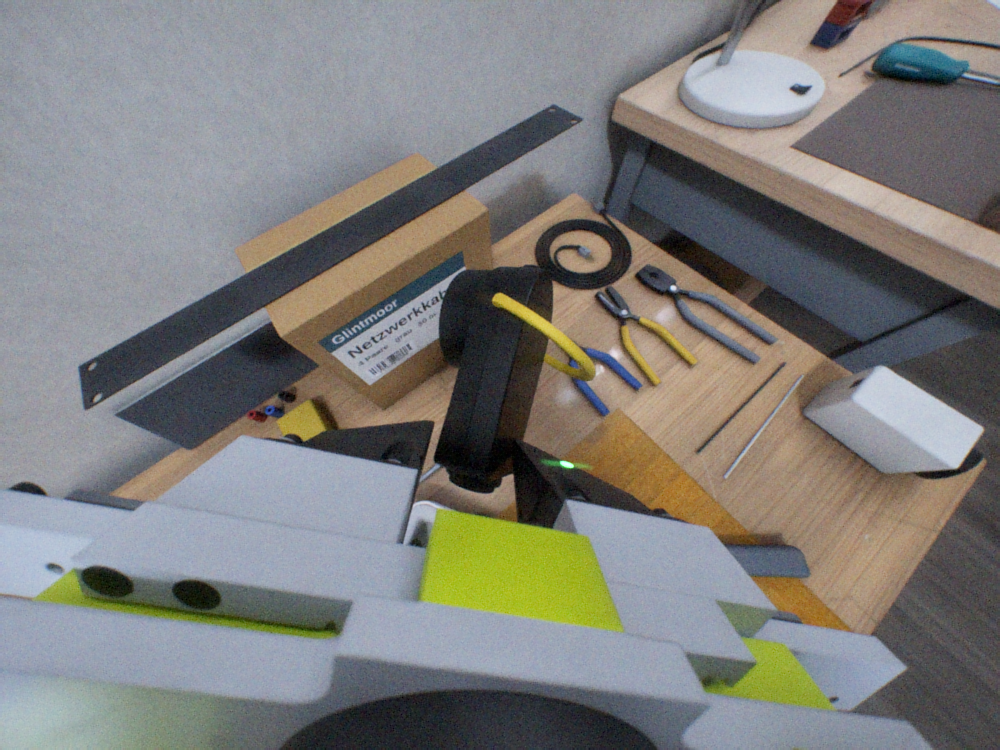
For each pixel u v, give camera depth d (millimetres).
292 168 283
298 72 241
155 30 189
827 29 455
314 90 254
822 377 369
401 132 320
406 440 99
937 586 858
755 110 385
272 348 387
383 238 251
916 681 782
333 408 405
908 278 357
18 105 178
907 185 332
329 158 296
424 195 267
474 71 323
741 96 396
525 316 109
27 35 166
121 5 177
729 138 393
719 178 449
